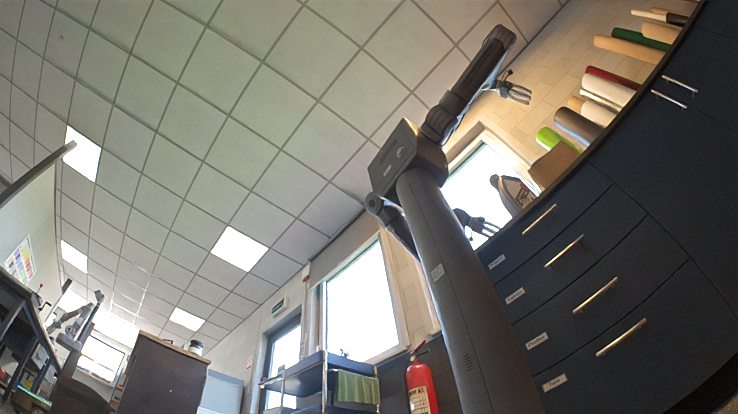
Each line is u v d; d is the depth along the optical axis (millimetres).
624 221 583
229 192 2968
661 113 526
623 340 443
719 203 289
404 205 909
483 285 547
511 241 958
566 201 812
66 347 1933
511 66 2087
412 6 1902
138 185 2898
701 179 358
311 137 2611
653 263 450
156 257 3611
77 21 1756
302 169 2810
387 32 2044
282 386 1635
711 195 319
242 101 2395
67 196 2979
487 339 444
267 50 2136
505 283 893
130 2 1762
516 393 345
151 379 1370
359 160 2751
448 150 2347
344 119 2503
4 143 2416
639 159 586
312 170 2813
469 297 530
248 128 2546
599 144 747
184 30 1983
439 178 1005
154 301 4298
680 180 429
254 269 3686
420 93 2345
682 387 230
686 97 428
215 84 2291
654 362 334
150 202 3045
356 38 2082
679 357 276
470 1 1826
